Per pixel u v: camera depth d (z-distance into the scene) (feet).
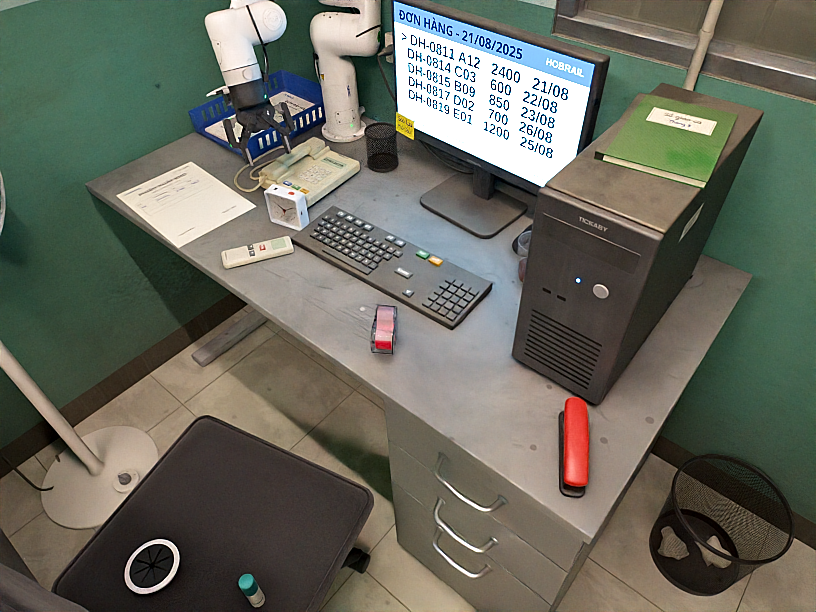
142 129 5.103
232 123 3.864
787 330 3.978
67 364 5.585
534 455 2.934
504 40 3.431
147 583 3.327
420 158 4.948
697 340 3.453
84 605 3.368
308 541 3.582
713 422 4.895
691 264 3.494
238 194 4.612
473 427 3.057
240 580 3.115
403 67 4.154
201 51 5.204
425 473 3.671
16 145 4.383
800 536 4.981
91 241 5.205
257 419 5.998
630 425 3.048
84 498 5.315
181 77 5.167
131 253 5.581
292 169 4.587
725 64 3.341
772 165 3.441
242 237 4.228
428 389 3.236
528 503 2.987
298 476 3.886
